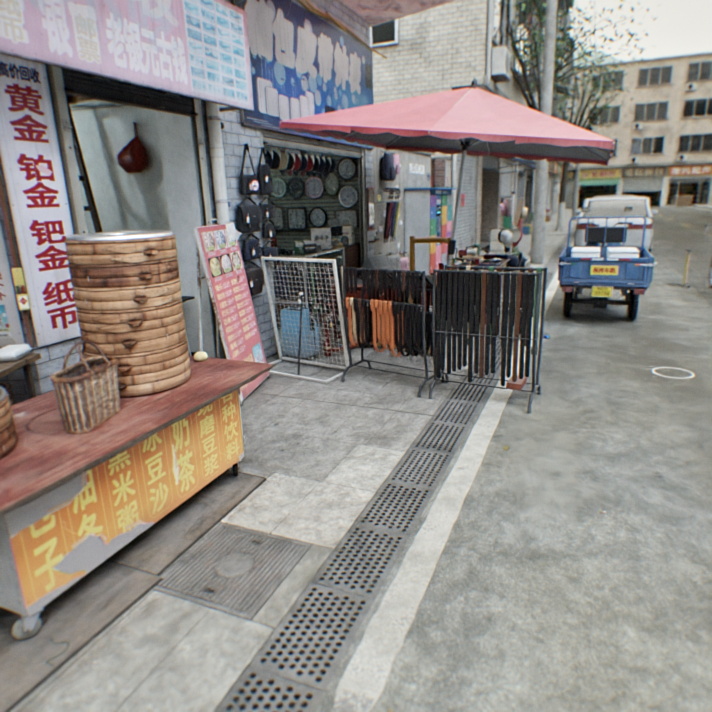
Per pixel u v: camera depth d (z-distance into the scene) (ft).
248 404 14.886
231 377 9.893
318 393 15.571
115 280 8.455
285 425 13.418
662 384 15.466
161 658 6.638
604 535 8.755
